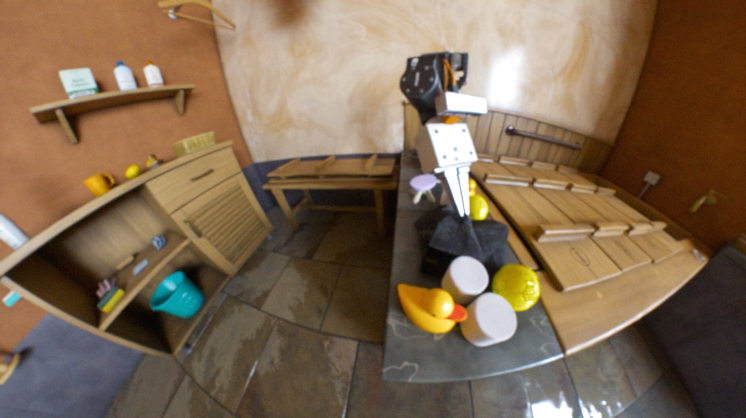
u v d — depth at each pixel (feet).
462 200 0.827
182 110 1.351
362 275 2.463
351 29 1.716
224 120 2.366
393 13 1.528
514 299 0.458
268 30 1.584
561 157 2.494
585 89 1.522
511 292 0.474
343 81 2.296
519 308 0.454
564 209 1.103
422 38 1.756
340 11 1.508
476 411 0.809
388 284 2.318
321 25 1.647
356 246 3.022
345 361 1.361
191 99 1.494
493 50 1.673
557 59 1.418
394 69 2.128
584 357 0.828
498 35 1.494
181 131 1.483
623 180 1.724
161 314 0.939
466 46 1.730
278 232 3.342
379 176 2.565
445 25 1.569
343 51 1.958
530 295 0.430
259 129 2.897
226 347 1.160
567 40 1.139
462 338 0.476
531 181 1.674
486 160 2.351
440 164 0.696
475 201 0.981
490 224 0.818
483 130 2.550
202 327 1.247
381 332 1.693
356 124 2.799
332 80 2.284
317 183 2.532
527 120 2.241
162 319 0.893
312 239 3.173
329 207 3.405
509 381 0.978
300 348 1.424
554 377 0.821
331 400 0.972
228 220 1.956
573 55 1.254
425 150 0.766
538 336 0.404
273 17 1.440
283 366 1.192
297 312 1.839
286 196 4.156
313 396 0.978
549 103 1.949
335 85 2.342
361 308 1.978
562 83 1.641
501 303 0.449
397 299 0.648
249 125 2.825
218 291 1.639
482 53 1.748
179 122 1.402
